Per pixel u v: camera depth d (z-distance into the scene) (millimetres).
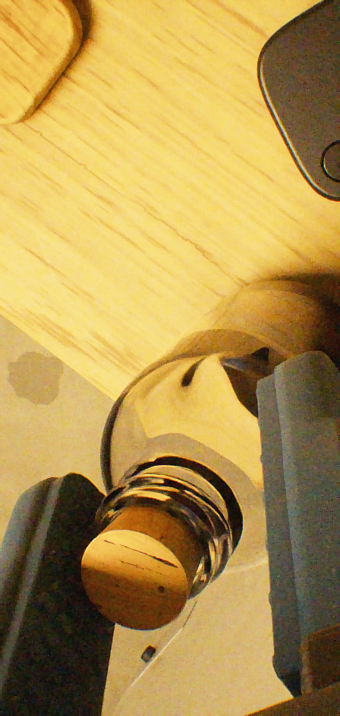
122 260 213
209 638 942
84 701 111
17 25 198
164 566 113
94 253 215
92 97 203
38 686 103
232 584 1056
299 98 179
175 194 204
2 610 110
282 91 180
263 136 193
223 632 893
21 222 219
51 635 110
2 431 1350
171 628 1267
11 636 106
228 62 191
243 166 196
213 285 207
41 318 225
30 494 134
